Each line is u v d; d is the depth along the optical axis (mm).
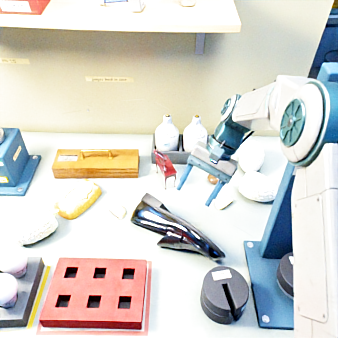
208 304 738
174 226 854
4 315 732
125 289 772
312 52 1042
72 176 1076
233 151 757
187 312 776
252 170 1066
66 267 813
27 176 1070
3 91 1148
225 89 1126
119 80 1109
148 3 878
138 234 929
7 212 982
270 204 1014
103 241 911
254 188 974
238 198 1030
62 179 1081
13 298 727
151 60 1062
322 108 359
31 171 1086
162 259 873
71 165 1060
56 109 1191
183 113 1192
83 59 1064
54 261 867
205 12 835
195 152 776
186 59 1058
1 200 1015
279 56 1050
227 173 776
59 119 1219
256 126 631
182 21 793
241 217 977
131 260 826
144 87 1125
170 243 861
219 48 1034
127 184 1068
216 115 1196
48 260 869
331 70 525
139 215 910
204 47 1032
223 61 1061
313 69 3030
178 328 751
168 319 764
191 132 1082
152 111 1188
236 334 744
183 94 1141
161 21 792
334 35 2926
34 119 1221
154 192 1044
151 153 1109
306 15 971
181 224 847
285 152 415
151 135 1255
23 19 784
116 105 1174
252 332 748
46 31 1010
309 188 378
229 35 1008
